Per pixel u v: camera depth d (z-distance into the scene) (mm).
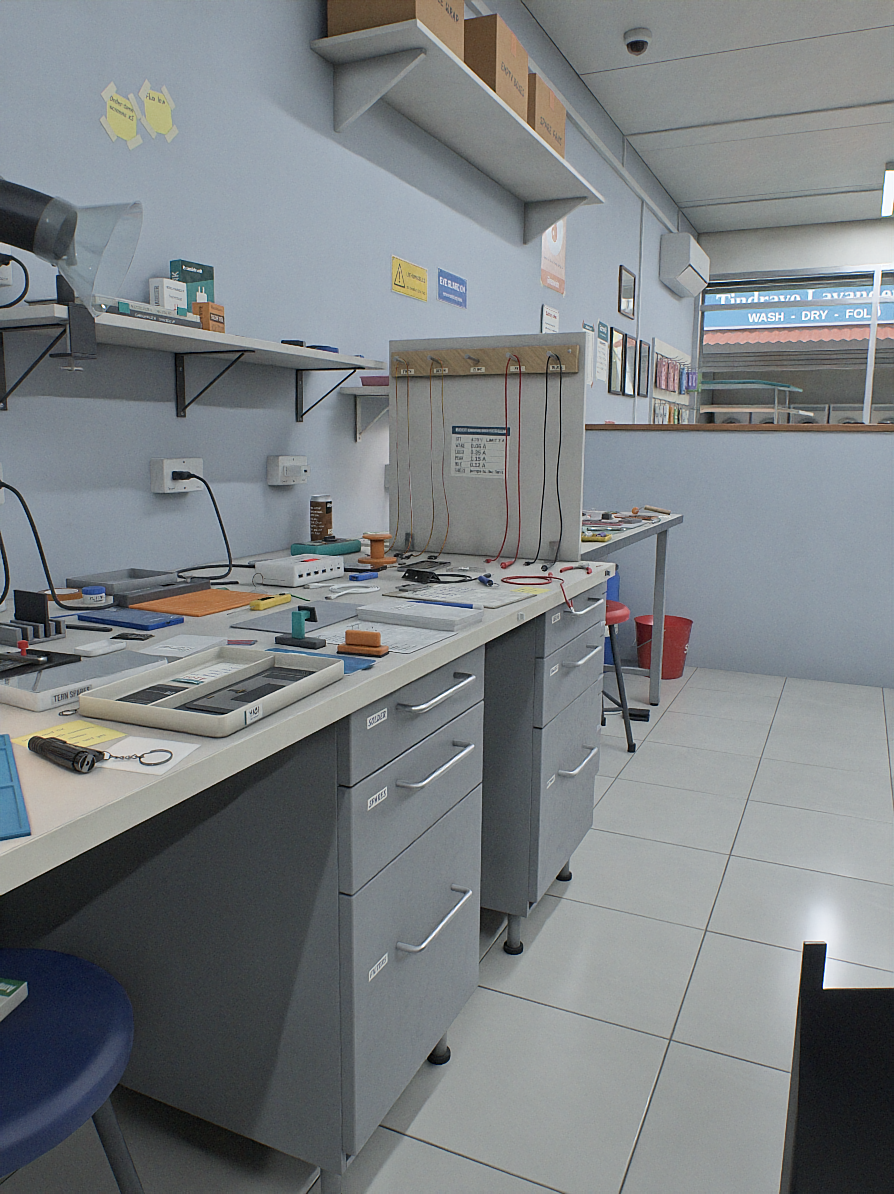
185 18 1790
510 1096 1435
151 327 1480
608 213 4719
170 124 1777
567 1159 1306
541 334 2014
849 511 3860
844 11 3427
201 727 818
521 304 3649
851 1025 752
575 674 1903
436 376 2138
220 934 1177
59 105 1533
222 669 1043
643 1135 1354
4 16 1421
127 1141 1330
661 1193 1246
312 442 2337
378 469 2670
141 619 1312
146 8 1694
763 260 6938
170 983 1232
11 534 1519
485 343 2073
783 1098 1432
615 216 4849
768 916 1995
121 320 1419
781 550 4004
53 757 741
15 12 1439
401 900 1203
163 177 1773
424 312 2863
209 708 884
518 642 1713
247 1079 1197
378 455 2663
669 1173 1281
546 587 1692
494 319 3399
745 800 2652
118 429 1721
